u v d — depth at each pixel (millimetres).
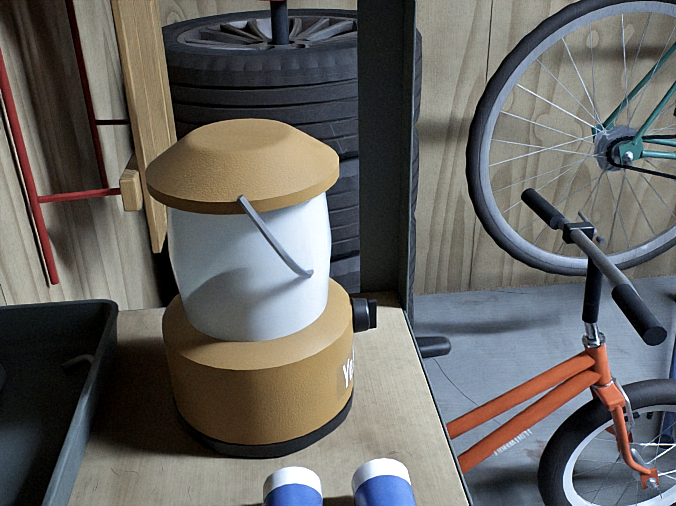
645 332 854
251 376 380
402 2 471
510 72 1395
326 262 396
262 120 395
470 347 1993
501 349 1979
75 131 1055
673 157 1469
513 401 1182
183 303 403
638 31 1895
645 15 1875
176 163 356
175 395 429
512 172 2070
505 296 2238
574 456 1269
